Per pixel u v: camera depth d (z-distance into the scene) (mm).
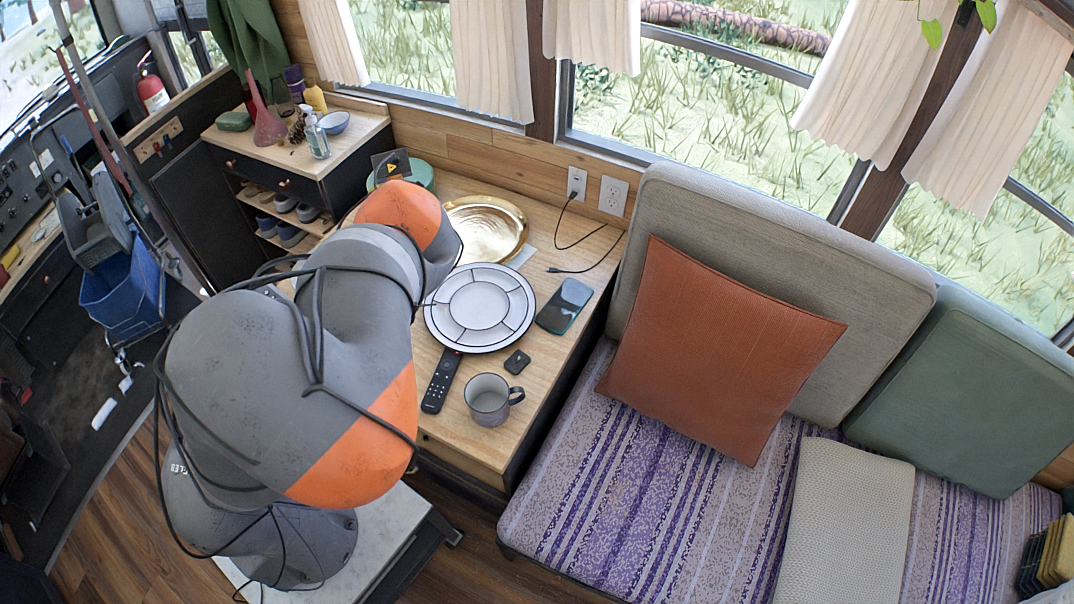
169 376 287
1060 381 608
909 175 717
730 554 880
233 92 1432
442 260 663
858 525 843
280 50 1212
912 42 536
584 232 1240
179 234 1454
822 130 767
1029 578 654
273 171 1272
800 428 1052
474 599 1204
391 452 349
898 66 586
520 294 1097
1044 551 657
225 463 365
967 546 814
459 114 1228
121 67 1553
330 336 357
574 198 1242
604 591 902
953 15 455
